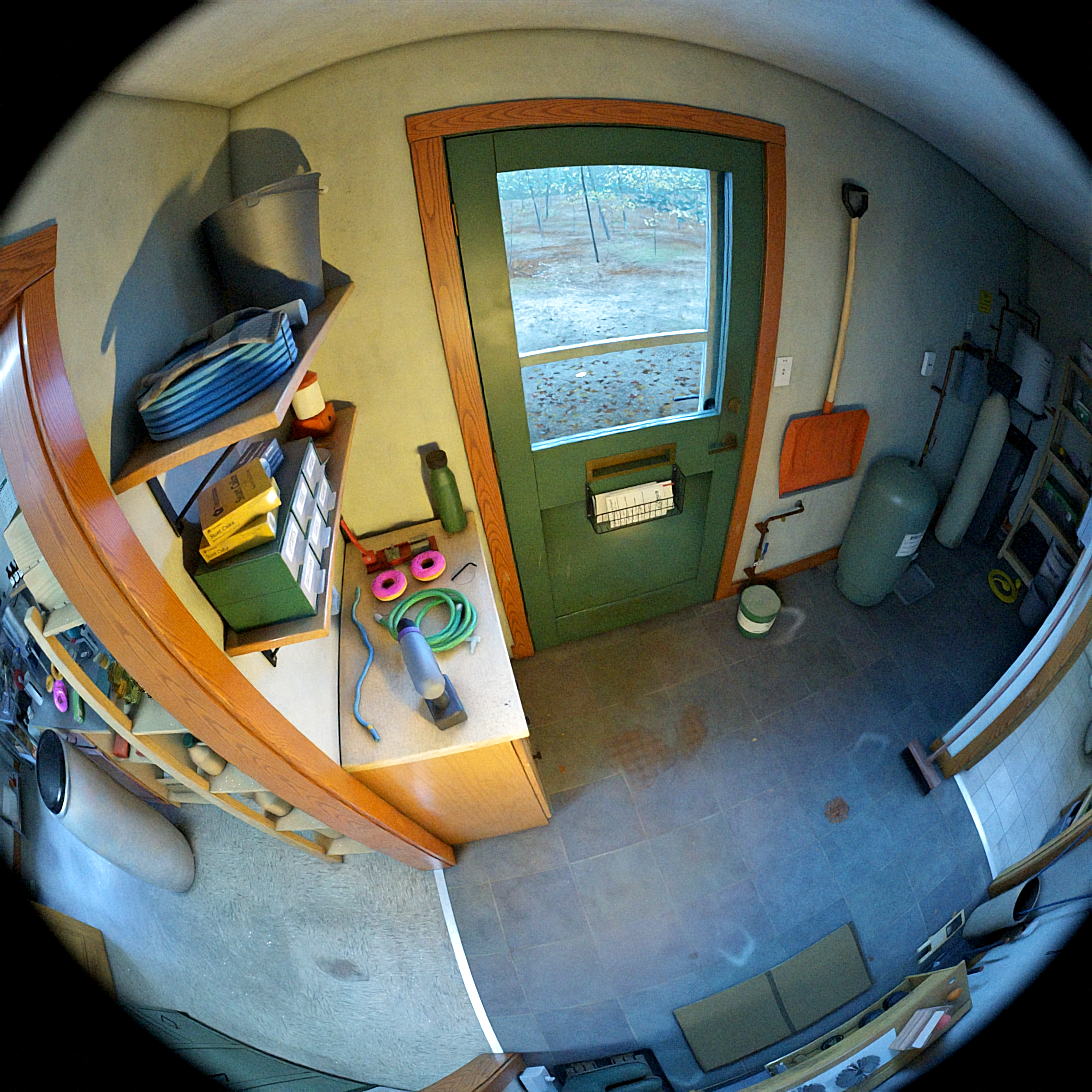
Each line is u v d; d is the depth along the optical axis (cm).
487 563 175.5
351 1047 68.2
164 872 99.0
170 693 50.7
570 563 188.6
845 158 99.4
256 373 46.9
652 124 88.4
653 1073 66.8
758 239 118.9
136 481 40.4
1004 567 219.4
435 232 97.7
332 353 111.3
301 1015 76.4
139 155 23.0
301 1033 65.1
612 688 202.6
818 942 102.9
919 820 129.9
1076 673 140.6
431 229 96.9
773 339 142.7
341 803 85.5
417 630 95.0
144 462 40.7
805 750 168.7
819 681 191.7
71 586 34.0
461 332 117.4
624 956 116.5
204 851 134.2
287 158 71.4
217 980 71.6
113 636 41.1
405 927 125.8
